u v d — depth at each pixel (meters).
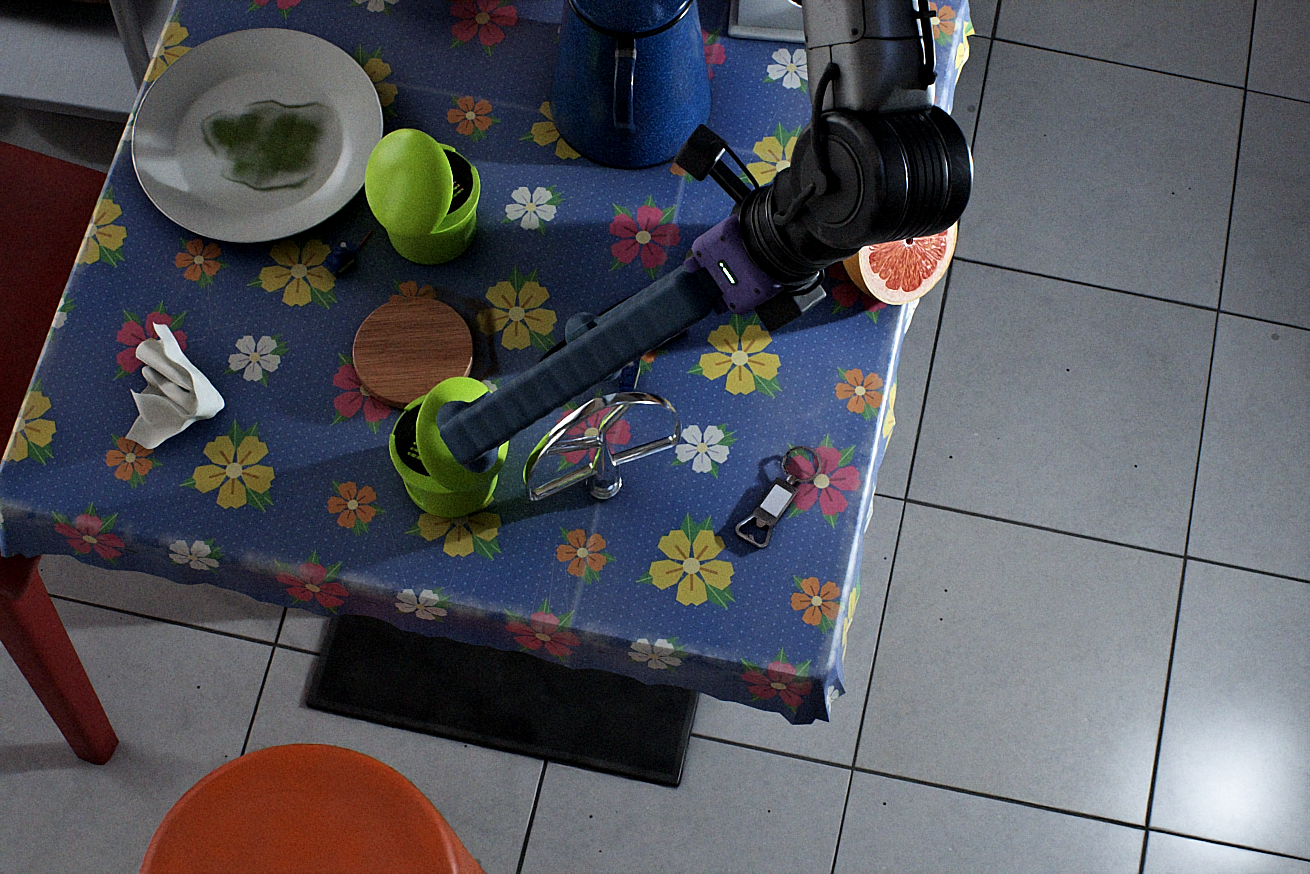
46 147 3.025
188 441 2.012
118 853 2.628
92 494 1.990
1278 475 2.836
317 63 2.161
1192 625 2.753
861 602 2.764
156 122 2.132
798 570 1.965
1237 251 2.968
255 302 2.069
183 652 2.732
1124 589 2.772
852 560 1.970
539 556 1.969
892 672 2.727
